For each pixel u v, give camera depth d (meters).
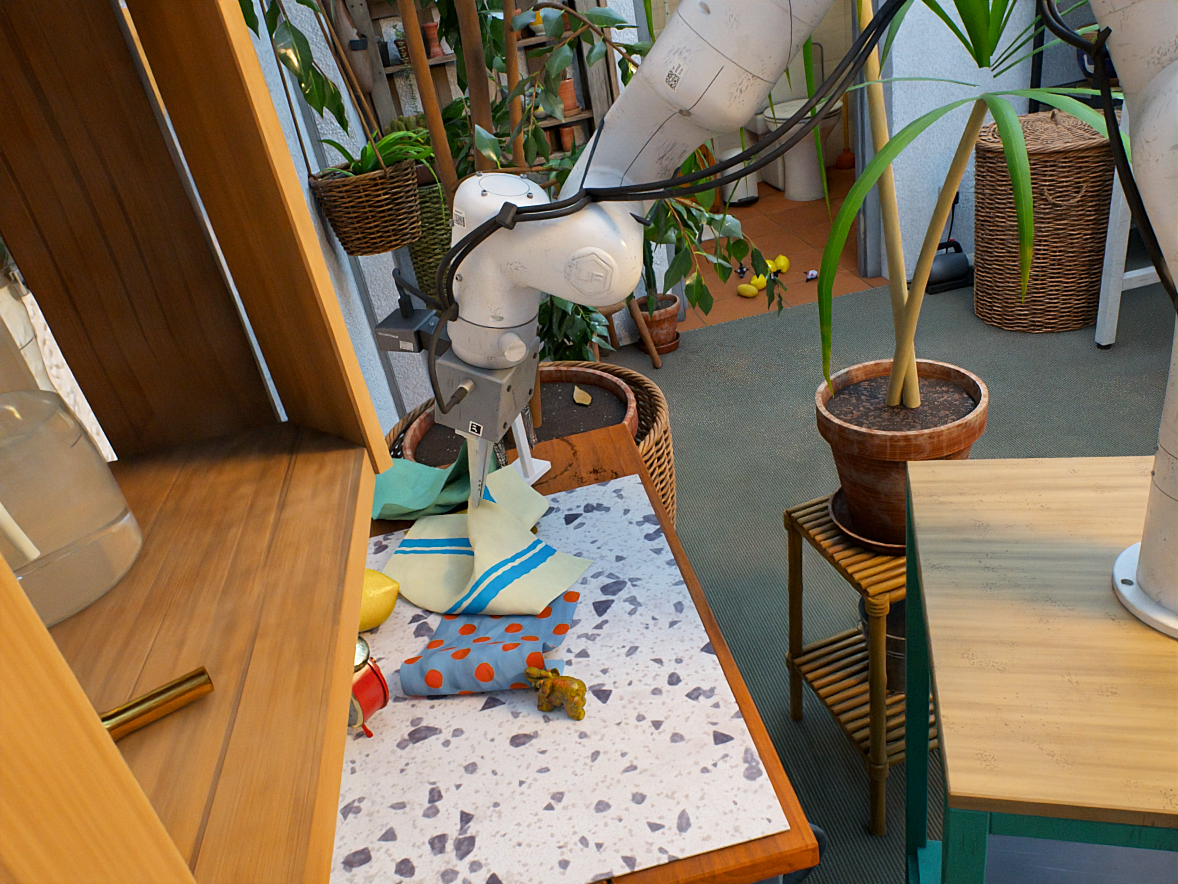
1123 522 0.761
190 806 0.217
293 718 0.238
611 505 0.899
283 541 0.320
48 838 0.111
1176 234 0.467
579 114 2.724
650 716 0.644
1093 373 2.447
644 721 0.641
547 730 0.649
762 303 3.336
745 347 3.003
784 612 1.819
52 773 0.111
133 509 0.363
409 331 0.742
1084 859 1.009
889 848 1.327
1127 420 2.216
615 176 0.700
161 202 0.363
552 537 0.867
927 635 0.693
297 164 1.536
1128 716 0.590
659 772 0.599
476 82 1.064
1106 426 2.209
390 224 1.597
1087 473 0.830
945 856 0.601
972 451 2.215
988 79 2.989
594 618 0.750
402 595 0.827
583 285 0.645
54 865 0.112
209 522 0.342
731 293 3.485
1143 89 0.498
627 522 0.868
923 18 2.860
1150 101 0.469
